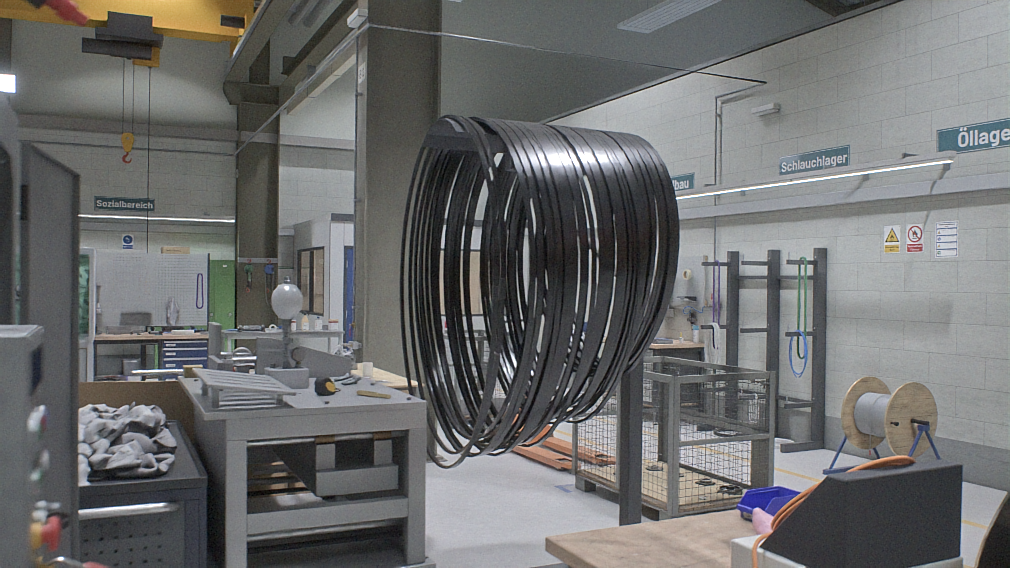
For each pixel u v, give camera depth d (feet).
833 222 25.440
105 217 42.965
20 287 5.257
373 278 23.289
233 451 7.948
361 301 22.937
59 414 6.441
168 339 32.724
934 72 22.268
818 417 25.558
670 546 6.916
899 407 20.863
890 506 5.230
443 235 41.940
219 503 8.427
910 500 5.311
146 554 7.598
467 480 21.261
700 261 30.909
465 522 17.534
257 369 10.495
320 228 41.331
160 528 7.650
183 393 11.068
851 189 24.820
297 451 9.573
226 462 7.922
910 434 21.052
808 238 26.358
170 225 44.158
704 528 7.434
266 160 45.976
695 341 30.586
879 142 23.904
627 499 13.166
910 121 22.957
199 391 9.349
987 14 20.866
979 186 20.874
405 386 14.820
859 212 24.546
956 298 21.655
